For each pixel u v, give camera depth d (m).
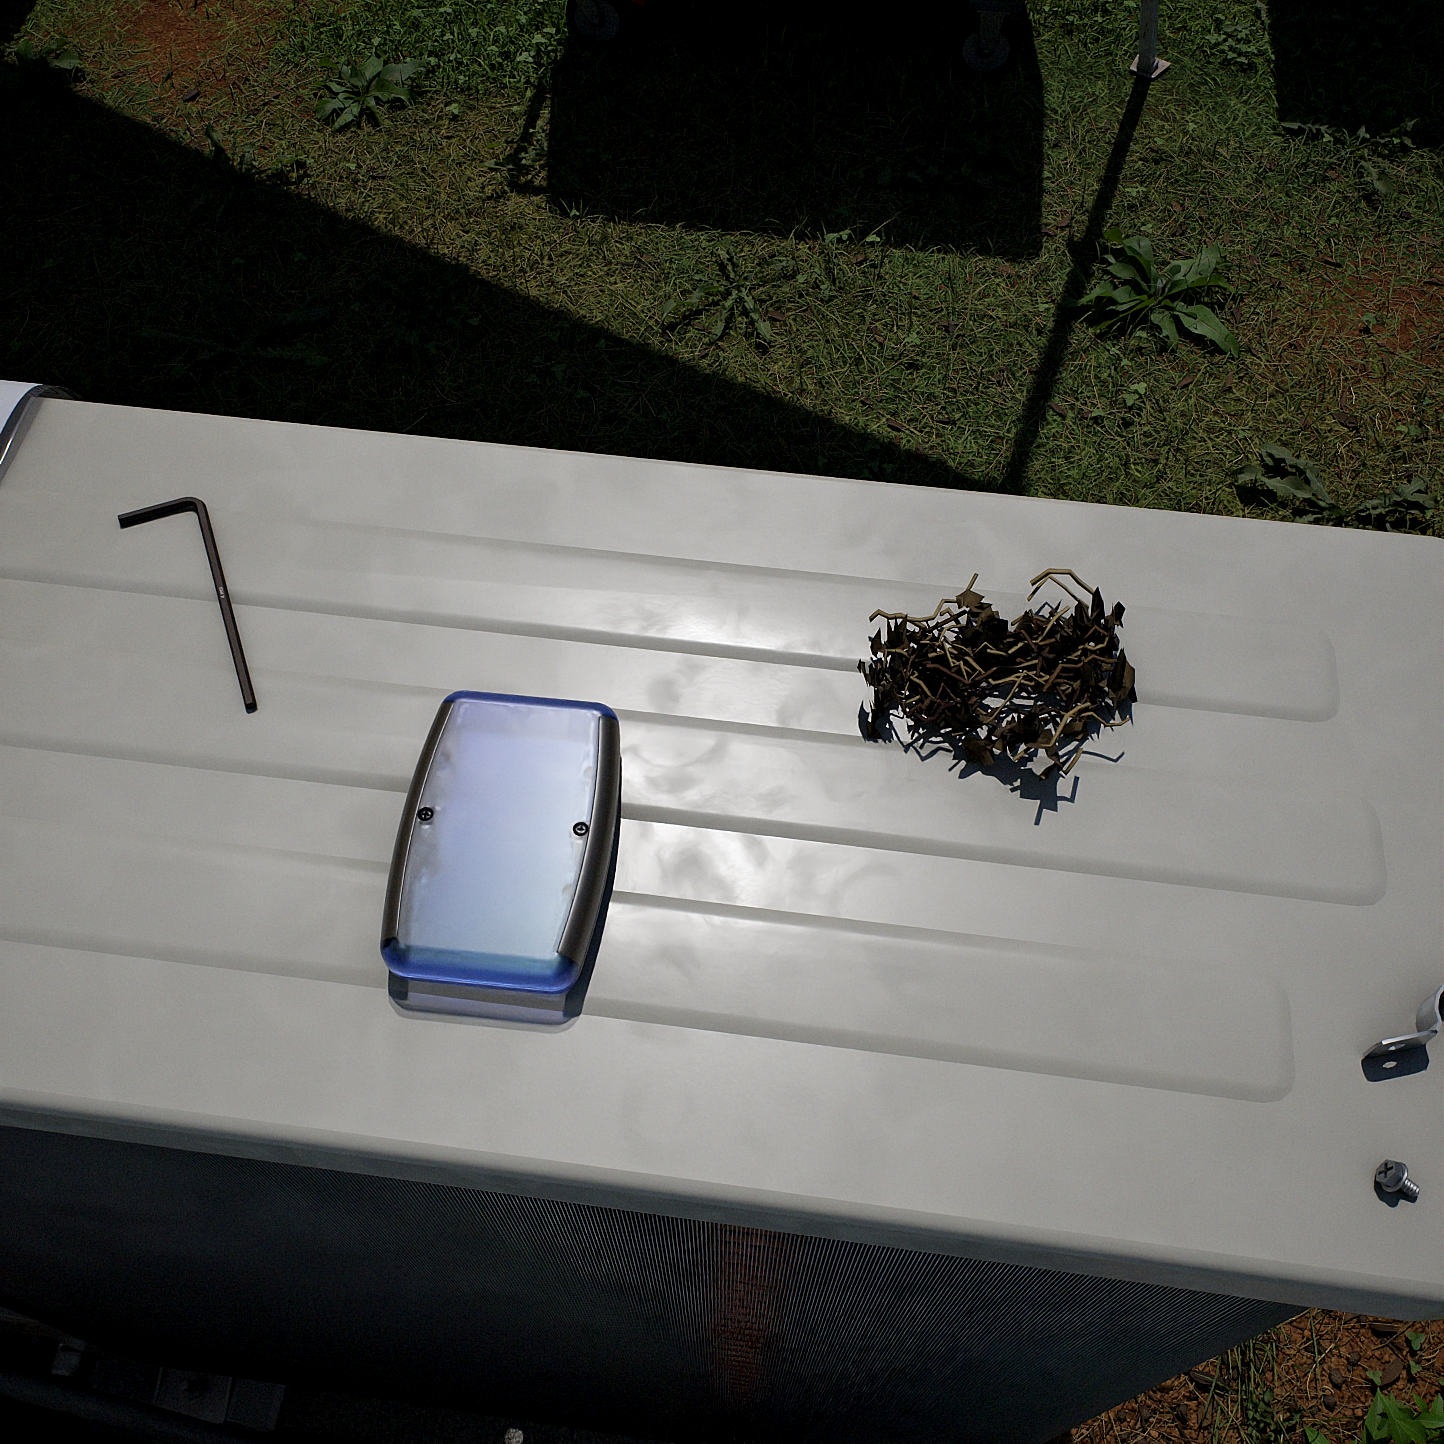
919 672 0.584
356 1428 1.418
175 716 0.576
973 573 0.615
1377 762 0.565
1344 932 0.527
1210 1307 0.545
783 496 0.638
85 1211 0.695
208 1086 0.498
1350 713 0.577
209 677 0.586
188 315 2.358
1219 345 2.294
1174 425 2.207
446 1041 0.506
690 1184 0.480
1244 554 0.620
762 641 0.595
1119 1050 0.502
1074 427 2.223
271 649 0.595
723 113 2.630
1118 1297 0.549
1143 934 0.527
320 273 2.412
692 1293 0.683
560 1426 1.418
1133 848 0.544
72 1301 1.012
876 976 0.517
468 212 2.476
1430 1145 0.486
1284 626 0.598
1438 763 0.565
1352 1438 1.528
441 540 0.624
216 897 0.534
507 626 0.600
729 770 0.562
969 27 2.593
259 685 0.584
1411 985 0.516
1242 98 2.652
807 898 0.535
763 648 0.593
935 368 2.291
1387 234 2.455
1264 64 2.705
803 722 0.576
